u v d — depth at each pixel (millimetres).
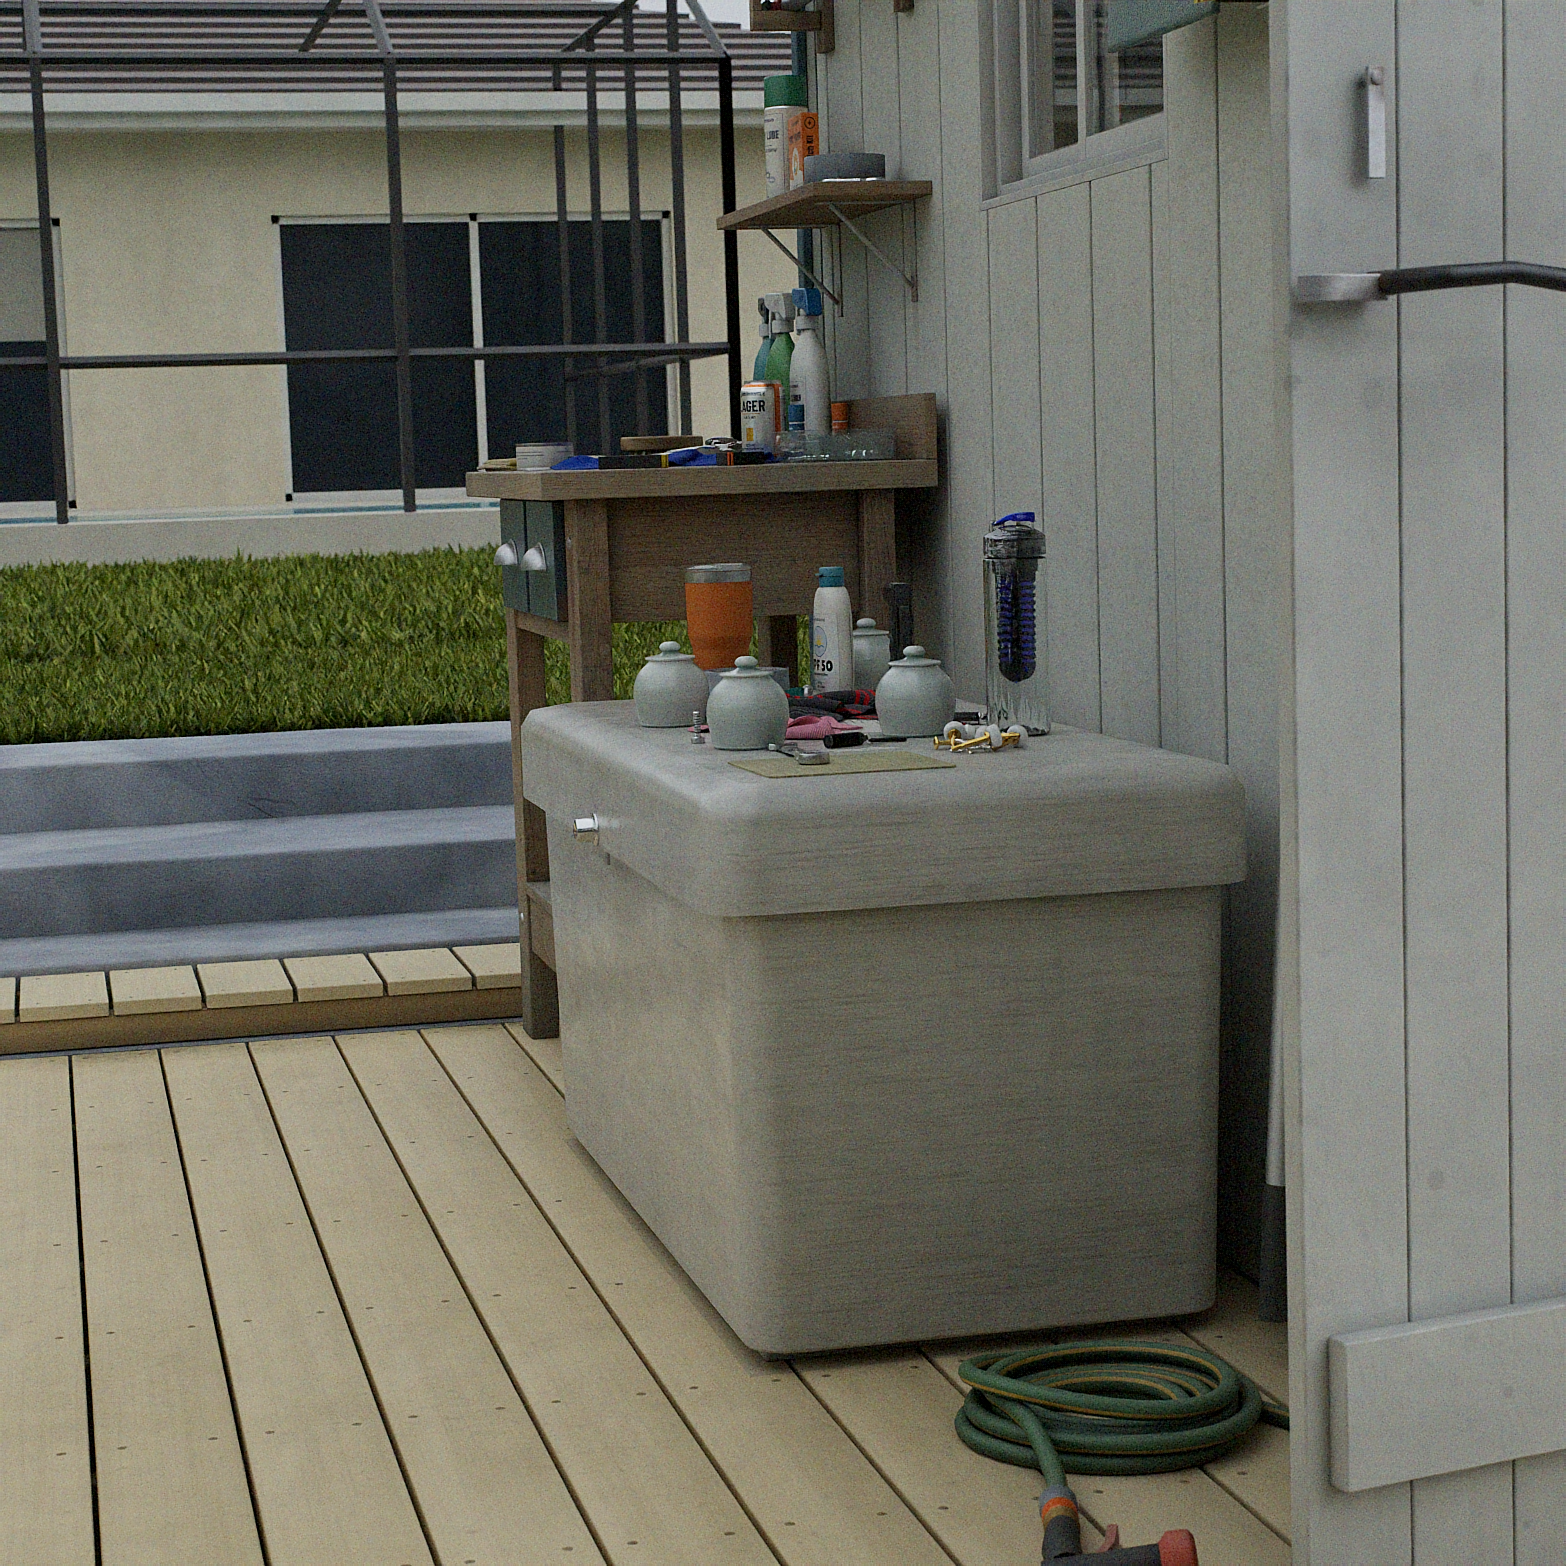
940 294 4266
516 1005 5026
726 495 4250
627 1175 3659
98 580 14167
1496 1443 2279
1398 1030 2238
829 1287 3040
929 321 4325
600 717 3814
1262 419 3174
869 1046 3019
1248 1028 3304
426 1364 3118
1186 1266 3125
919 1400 2948
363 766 6128
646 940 3413
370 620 9867
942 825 2989
